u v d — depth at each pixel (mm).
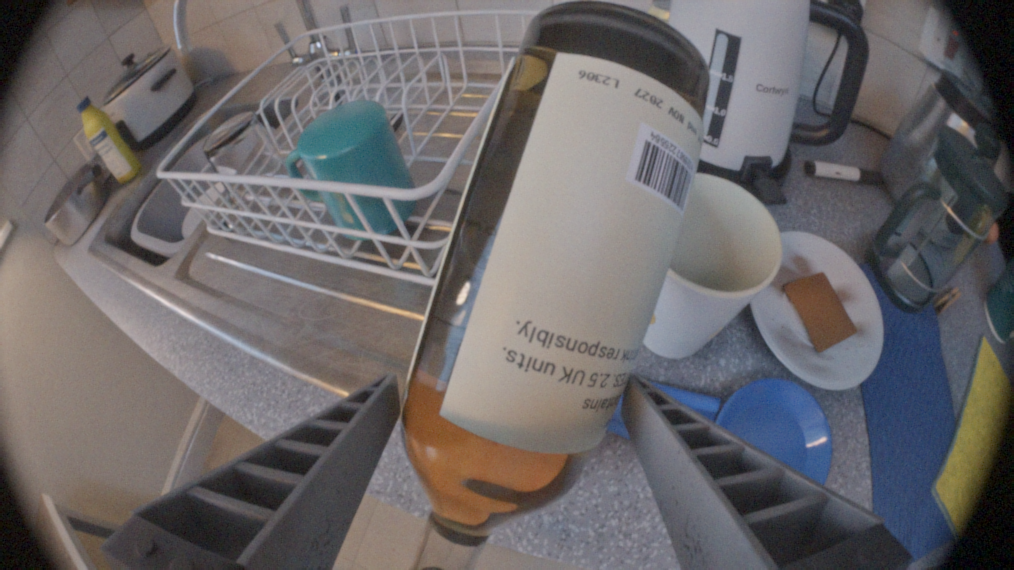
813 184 354
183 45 393
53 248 558
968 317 224
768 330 258
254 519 56
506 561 932
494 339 108
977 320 217
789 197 347
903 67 306
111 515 703
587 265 103
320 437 96
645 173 102
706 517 64
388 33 621
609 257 104
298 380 304
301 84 617
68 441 596
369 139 279
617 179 101
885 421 206
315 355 312
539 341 106
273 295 362
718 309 194
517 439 109
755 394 237
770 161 309
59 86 447
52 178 513
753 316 285
